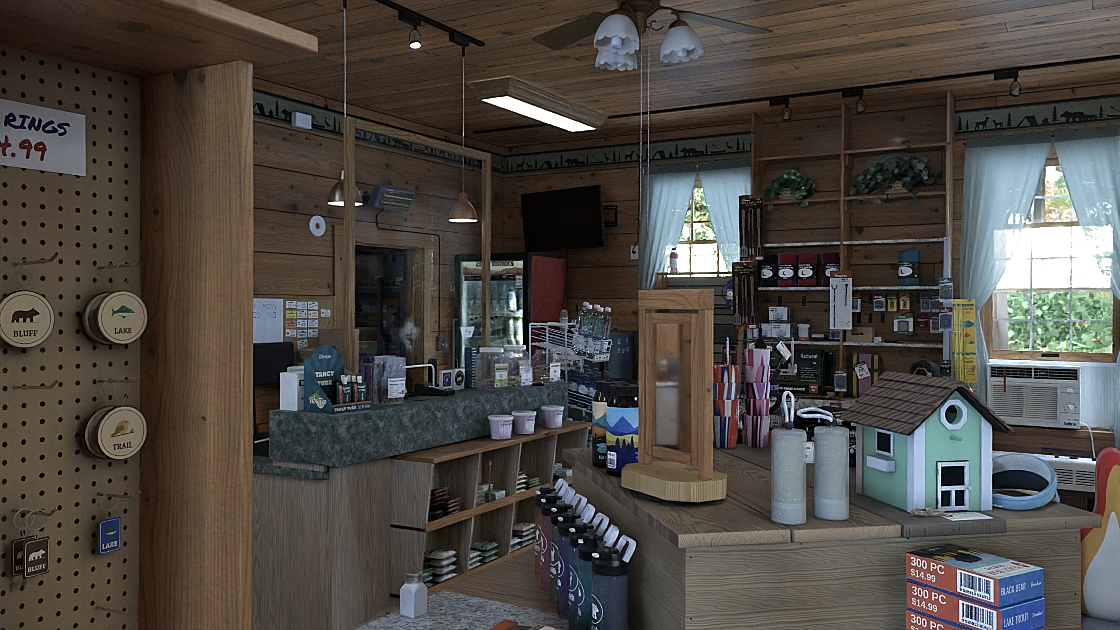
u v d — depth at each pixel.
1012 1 4.418
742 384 7.043
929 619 1.615
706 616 1.629
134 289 1.417
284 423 3.693
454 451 3.995
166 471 1.395
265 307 5.890
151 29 1.173
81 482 1.346
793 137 6.953
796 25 4.774
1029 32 4.913
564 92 6.269
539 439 4.757
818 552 1.676
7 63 1.253
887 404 1.868
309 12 4.600
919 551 1.661
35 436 1.288
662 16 4.627
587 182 7.874
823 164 6.839
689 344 1.859
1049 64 5.524
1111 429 5.892
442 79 5.929
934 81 5.958
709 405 1.809
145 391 1.419
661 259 7.449
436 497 4.098
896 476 1.819
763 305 7.074
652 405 1.963
